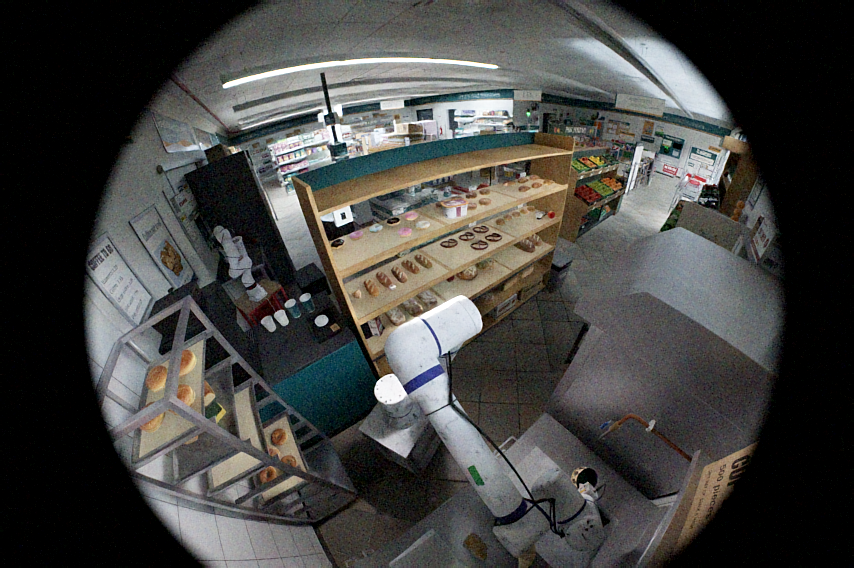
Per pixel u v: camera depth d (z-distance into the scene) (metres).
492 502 0.481
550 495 0.499
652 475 0.676
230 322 1.101
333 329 1.475
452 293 2.067
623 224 4.360
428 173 1.253
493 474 0.501
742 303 0.443
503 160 1.445
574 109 10.814
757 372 0.317
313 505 1.164
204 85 2.089
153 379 0.573
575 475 0.712
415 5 1.548
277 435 1.153
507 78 7.026
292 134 10.326
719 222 1.324
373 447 1.775
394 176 1.268
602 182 3.915
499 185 2.084
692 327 0.440
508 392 2.055
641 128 8.663
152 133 1.280
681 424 0.530
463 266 1.731
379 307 1.500
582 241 3.863
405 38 2.571
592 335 0.725
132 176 0.937
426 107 12.485
